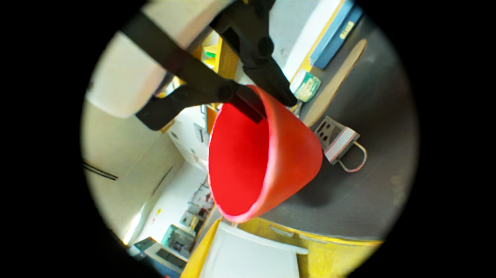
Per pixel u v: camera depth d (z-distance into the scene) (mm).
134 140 1547
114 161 1214
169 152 2890
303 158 68
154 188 2727
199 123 1457
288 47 494
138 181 1967
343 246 501
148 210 2719
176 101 51
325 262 516
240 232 708
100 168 929
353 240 58
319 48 389
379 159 74
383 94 88
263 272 472
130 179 1693
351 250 428
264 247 660
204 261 418
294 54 509
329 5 267
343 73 190
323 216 102
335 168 126
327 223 92
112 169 1195
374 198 62
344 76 183
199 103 57
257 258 561
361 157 96
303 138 73
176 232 2819
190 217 3007
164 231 2735
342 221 78
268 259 574
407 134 52
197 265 394
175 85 1051
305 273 561
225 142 139
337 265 422
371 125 97
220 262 458
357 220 65
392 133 68
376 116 93
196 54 648
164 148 2578
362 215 64
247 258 541
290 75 606
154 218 2832
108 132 991
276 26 434
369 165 82
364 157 88
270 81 62
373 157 81
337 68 232
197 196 3745
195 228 2824
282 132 54
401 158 52
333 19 292
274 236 1279
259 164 155
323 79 295
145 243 1177
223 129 134
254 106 64
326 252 578
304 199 148
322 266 506
